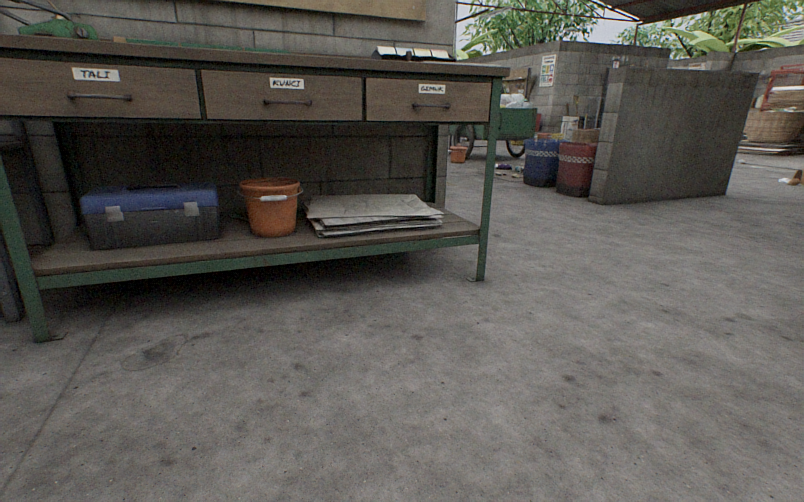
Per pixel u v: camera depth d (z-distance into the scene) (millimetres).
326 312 1505
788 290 1765
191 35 1674
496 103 1575
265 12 1735
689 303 1628
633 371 1198
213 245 1473
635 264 2030
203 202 1480
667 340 1363
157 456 885
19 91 1092
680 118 3299
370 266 1944
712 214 3039
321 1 1762
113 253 1377
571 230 2583
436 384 1124
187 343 1298
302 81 1310
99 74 1135
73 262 1295
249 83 1262
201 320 1435
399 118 1451
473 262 2018
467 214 2928
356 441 930
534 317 1496
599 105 9165
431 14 1966
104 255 1358
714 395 1105
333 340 1326
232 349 1269
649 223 2772
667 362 1244
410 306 1561
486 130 5608
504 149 7625
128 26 1600
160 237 1463
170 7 1625
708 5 10819
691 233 2560
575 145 3435
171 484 822
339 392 1087
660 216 2960
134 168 1741
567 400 1073
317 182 2017
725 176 3681
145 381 1120
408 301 1601
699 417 1025
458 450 910
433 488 819
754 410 1054
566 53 8648
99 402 1041
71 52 1103
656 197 3470
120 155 1711
